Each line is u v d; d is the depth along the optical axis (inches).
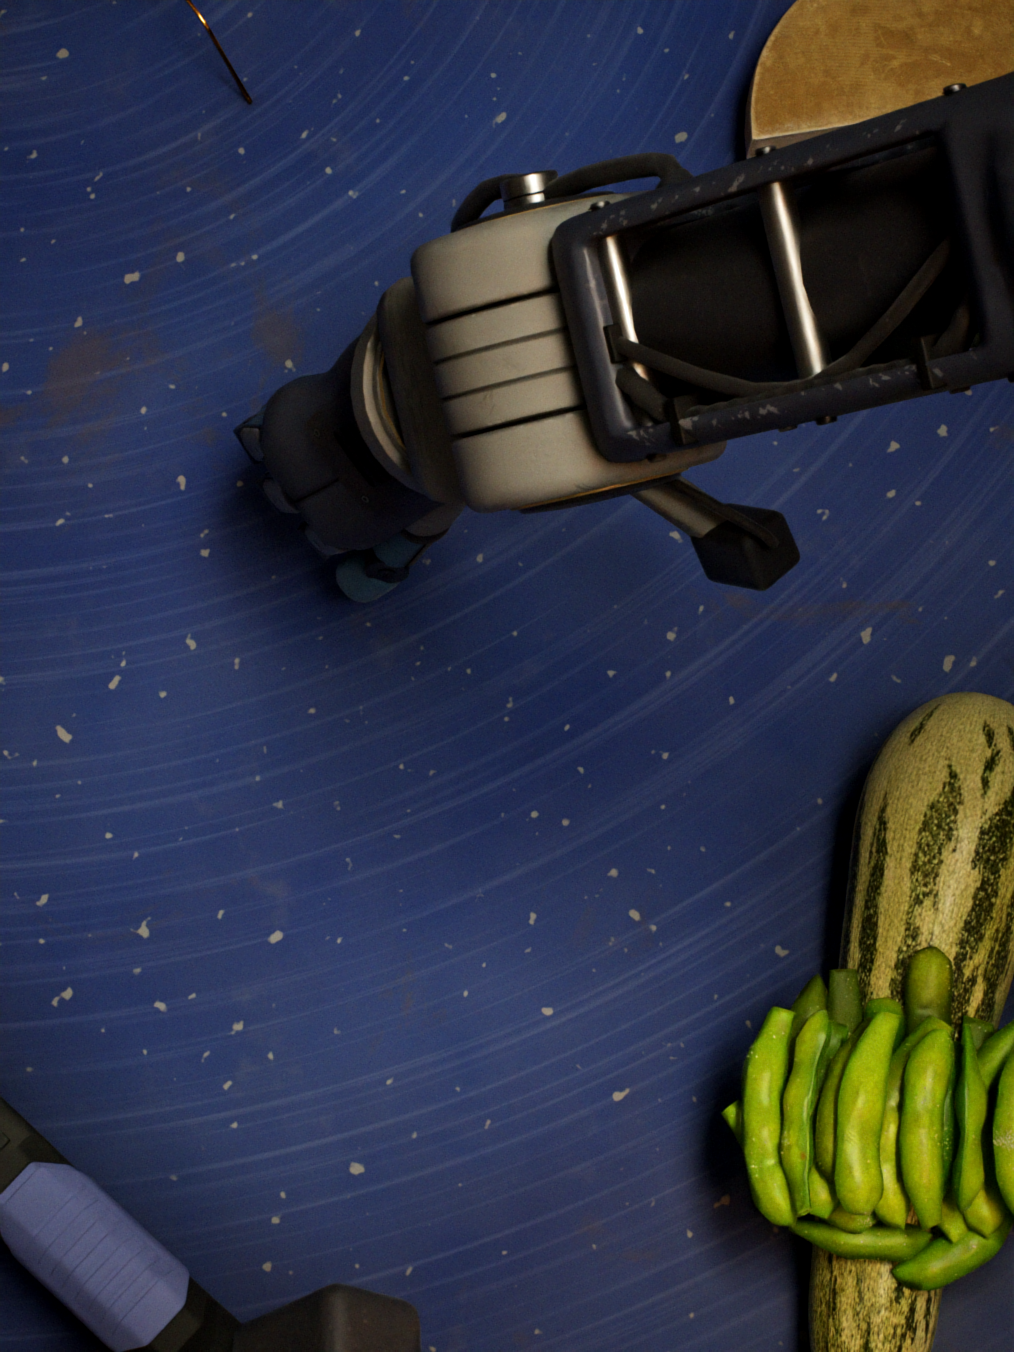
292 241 46.81
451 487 36.39
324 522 40.57
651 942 43.18
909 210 29.13
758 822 43.62
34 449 45.99
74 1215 40.27
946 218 28.72
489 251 33.39
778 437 45.39
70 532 45.55
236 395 46.08
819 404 30.17
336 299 46.47
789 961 42.99
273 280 46.63
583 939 43.24
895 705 44.04
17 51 48.09
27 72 47.96
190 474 45.73
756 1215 41.93
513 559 45.04
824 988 40.44
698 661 44.40
